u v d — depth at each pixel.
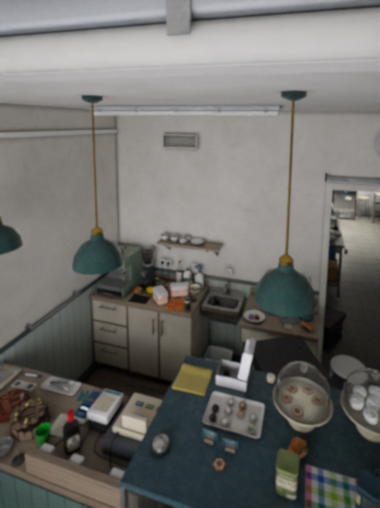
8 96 1.697
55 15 0.313
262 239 3.437
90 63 0.322
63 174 2.981
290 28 0.260
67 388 2.187
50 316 2.896
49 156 2.806
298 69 0.303
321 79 0.917
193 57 0.291
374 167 3.044
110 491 1.535
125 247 3.679
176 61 0.298
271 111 2.181
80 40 0.315
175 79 0.961
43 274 2.804
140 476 1.311
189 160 3.557
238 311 3.256
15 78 0.391
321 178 3.192
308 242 3.305
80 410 2.004
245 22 0.272
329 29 0.251
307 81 0.964
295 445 1.396
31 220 2.652
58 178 2.922
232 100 1.809
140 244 3.866
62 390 2.204
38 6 0.317
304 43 0.259
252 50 0.273
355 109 2.620
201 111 2.317
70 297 3.150
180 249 3.725
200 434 1.492
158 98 1.727
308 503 1.225
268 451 1.419
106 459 1.759
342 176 3.134
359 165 3.079
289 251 3.372
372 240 7.743
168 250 3.770
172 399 1.678
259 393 1.723
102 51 0.310
